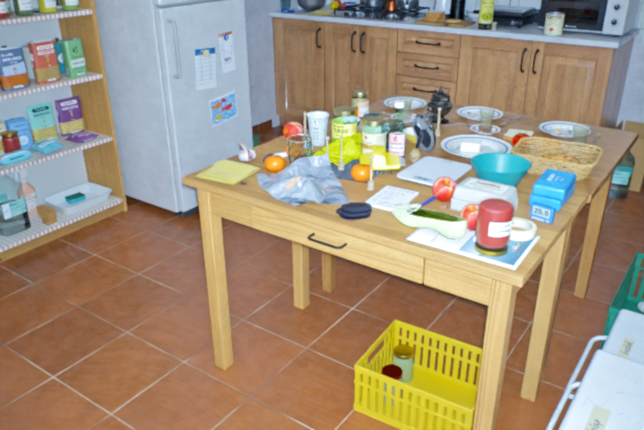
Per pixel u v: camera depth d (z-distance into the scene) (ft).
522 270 4.593
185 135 10.587
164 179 11.003
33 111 10.345
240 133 11.747
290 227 5.851
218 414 6.709
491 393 5.158
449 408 6.014
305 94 15.395
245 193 5.954
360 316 8.382
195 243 10.349
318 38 14.564
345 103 14.795
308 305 8.633
